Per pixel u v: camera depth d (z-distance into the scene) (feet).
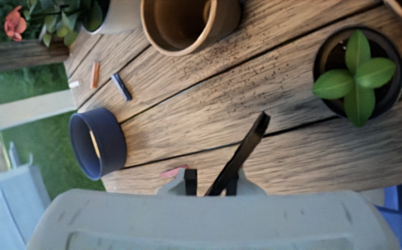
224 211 0.413
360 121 0.463
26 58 1.820
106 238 0.357
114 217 0.396
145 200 0.443
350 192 0.429
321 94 0.556
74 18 0.940
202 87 1.227
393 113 0.698
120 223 0.383
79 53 2.010
